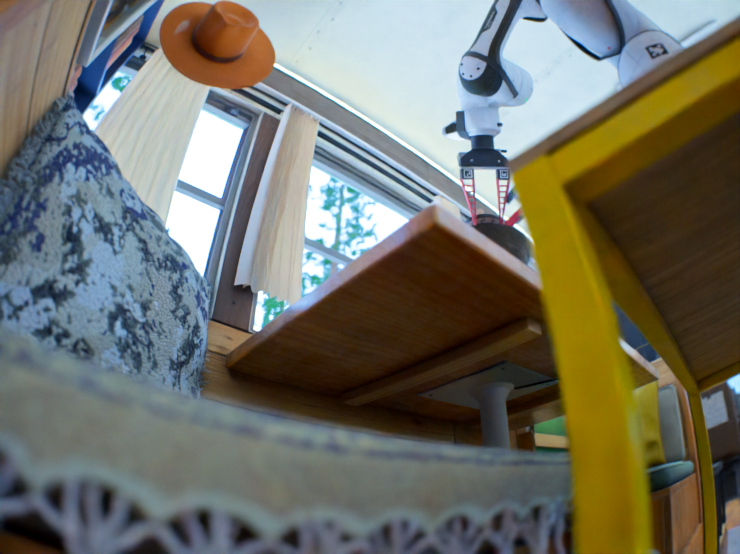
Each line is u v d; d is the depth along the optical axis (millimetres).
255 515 143
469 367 729
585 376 185
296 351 663
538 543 242
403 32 1263
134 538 107
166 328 545
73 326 350
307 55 1248
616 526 138
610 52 448
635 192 280
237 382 748
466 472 227
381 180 1376
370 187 1351
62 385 116
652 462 989
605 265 313
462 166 861
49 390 111
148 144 774
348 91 1359
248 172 989
